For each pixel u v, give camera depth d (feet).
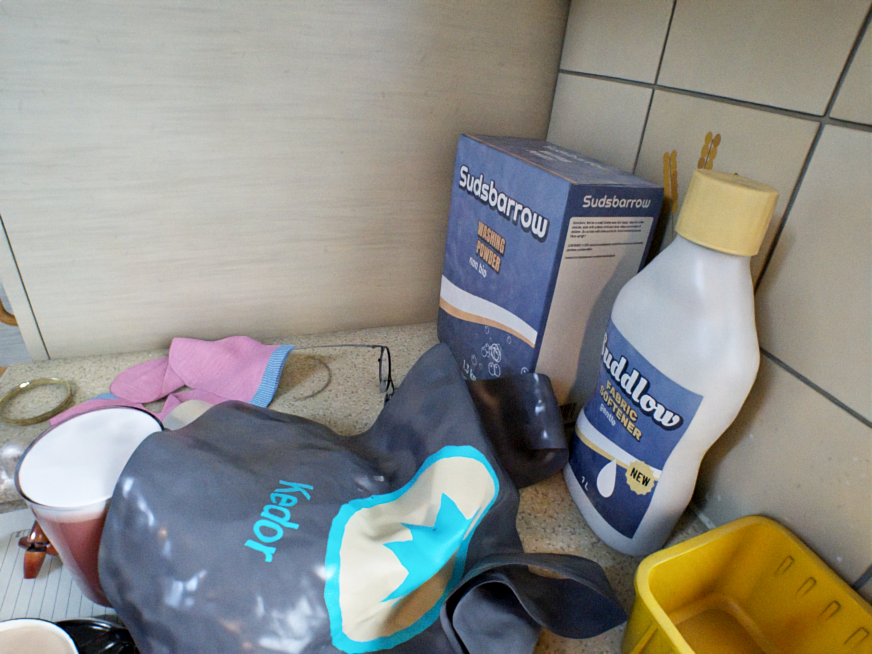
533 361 1.309
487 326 1.506
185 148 1.377
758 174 1.002
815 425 0.934
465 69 1.544
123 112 1.265
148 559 0.680
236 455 0.941
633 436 1.028
